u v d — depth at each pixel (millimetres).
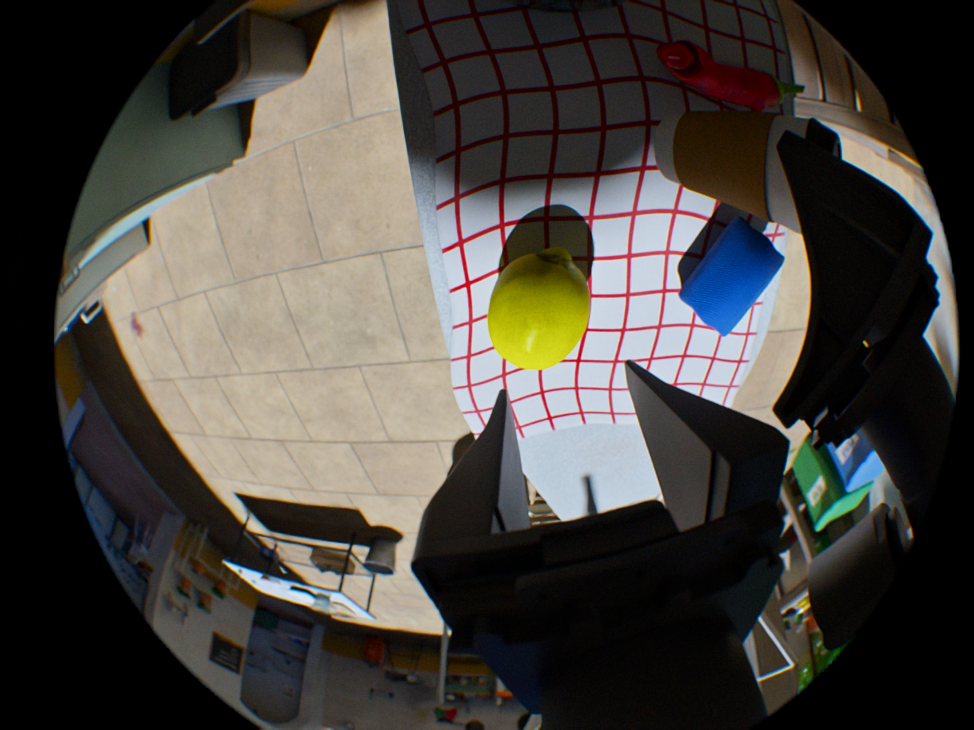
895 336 90
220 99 612
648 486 475
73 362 1404
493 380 371
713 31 181
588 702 52
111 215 432
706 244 287
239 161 980
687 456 102
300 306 1309
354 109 925
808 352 99
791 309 1272
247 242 1153
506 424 129
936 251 739
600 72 216
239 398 1602
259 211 1090
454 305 325
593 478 461
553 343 262
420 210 282
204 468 2039
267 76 646
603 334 340
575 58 211
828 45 316
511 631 66
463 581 75
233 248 1162
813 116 519
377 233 1159
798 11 328
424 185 268
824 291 104
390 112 939
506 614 66
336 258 1208
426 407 1577
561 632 64
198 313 1321
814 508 1523
